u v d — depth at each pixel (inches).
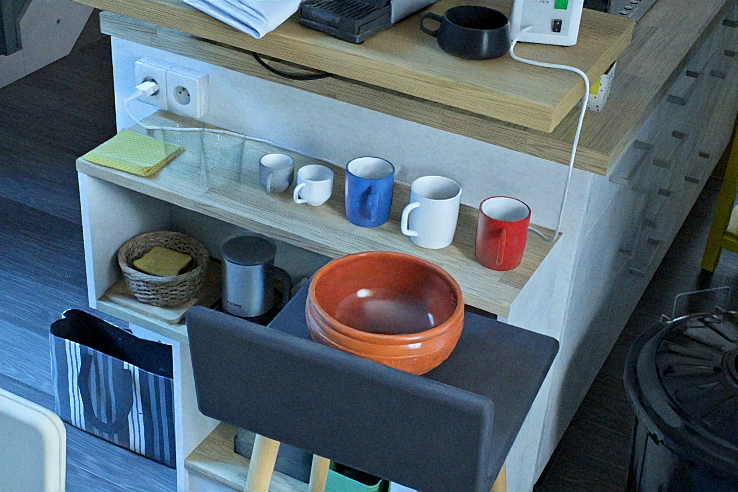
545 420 85.47
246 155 82.78
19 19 154.44
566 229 76.29
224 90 84.52
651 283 124.36
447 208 72.01
